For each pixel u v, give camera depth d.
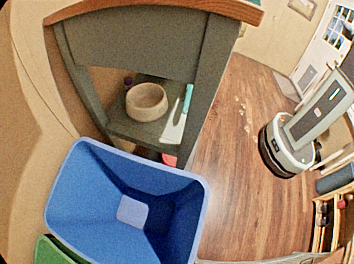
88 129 0.380
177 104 0.496
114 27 0.136
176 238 0.379
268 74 1.819
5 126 0.092
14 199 0.102
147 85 0.472
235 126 1.092
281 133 0.799
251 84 1.514
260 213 0.716
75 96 0.283
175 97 0.515
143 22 0.128
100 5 0.092
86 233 0.263
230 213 0.713
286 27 1.319
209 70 0.160
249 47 1.904
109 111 0.442
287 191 0.810
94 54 0.180
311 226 0.620
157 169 0.305
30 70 0.122
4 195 0.074
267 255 0.537
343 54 0.614
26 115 0.144
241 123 1.120
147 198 0.712
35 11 0.063
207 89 0.185
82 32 0.143
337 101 0.364
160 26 0.130
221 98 1.262
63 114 0.255
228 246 0.593
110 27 0.136
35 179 0.180
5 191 0.080
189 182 0.327
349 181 0.459
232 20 0.101
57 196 0.229
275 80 1.756
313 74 1.282
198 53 0.150
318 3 0.623
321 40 0.971
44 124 0.201
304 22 1.066
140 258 0.261
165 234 0.610
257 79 1.626
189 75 0.181
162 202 0.711
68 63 0.198
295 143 0.698
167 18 0.120
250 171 0.883
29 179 0.160
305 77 1.485
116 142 0.515
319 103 0.486
